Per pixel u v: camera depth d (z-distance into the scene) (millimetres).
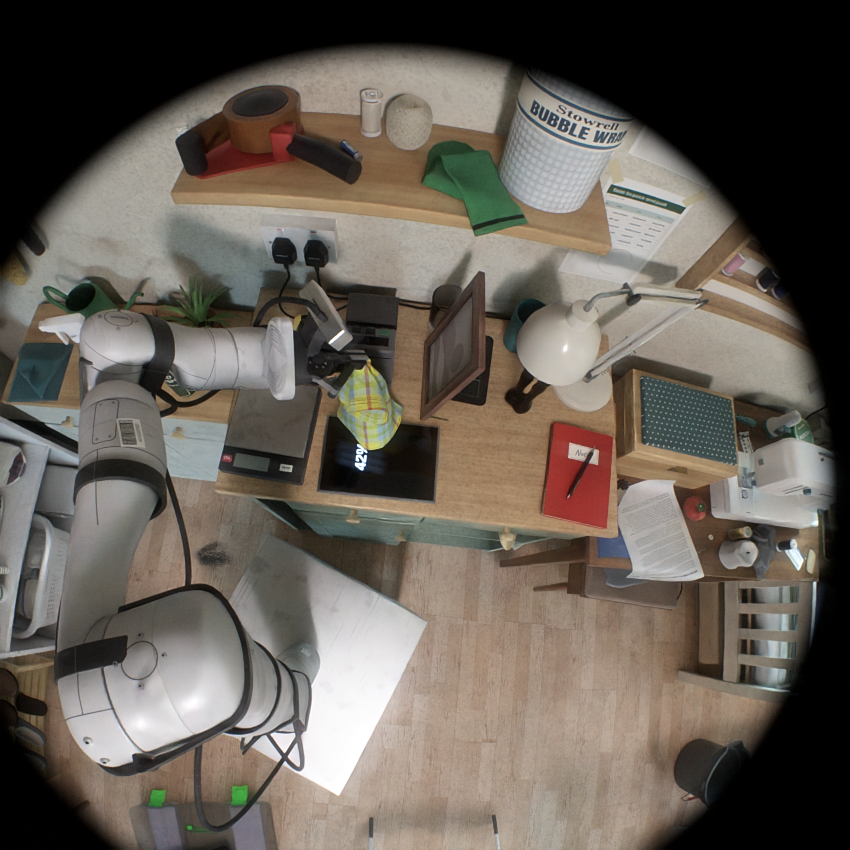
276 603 899
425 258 790
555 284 811
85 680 188
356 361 576
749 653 1300
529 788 1488
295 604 901
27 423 1271
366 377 612
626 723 1563
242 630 243
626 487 919
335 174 455
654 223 615
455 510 800
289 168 477
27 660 1386
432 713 1538
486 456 829
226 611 243
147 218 719
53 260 823
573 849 1433
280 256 747
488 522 800
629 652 1630
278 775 1451
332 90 475
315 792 1445
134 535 282
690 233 614
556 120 365
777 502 944
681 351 954
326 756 833
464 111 491
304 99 490
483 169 481
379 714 860
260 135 444
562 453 826
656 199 567
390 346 807
